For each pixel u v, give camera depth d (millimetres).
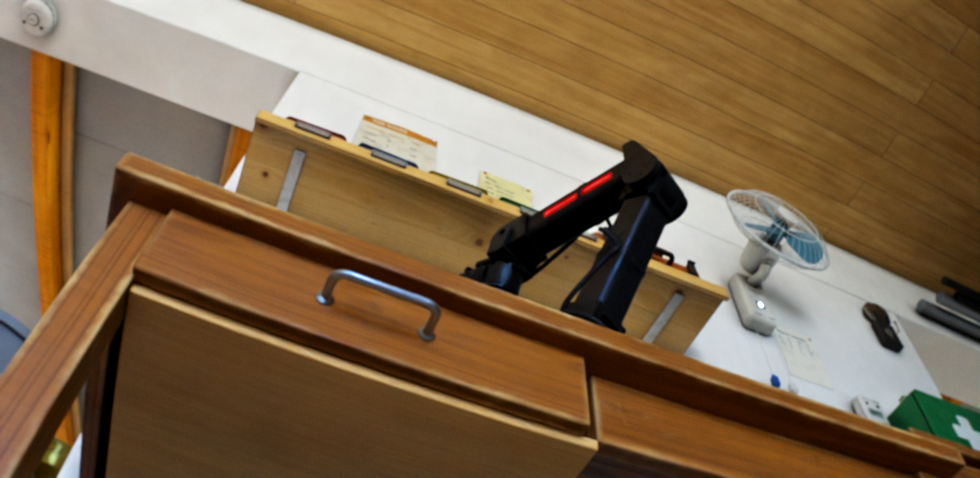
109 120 2407
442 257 1591
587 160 2400
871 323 2344
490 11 2327
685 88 2443
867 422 845
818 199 2648
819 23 2303
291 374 652
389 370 658
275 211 711
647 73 2421
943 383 2686
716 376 794
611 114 2502
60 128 2403
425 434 687
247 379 658
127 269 612
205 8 2175
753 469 758
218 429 696
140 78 2110
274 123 1421
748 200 2659
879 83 2401
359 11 2334
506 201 1619
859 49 2341
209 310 643
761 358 1879
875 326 2300
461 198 1499
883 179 2595
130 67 2091
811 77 2403
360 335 660
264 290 653
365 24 2357
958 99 2414
